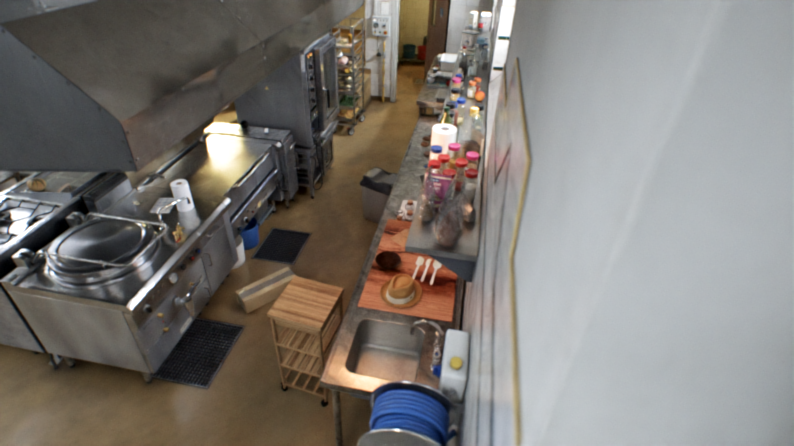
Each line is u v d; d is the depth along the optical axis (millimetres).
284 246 4703
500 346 918
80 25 1761
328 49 4899
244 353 3573
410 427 1502
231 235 3998
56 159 1825
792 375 398
